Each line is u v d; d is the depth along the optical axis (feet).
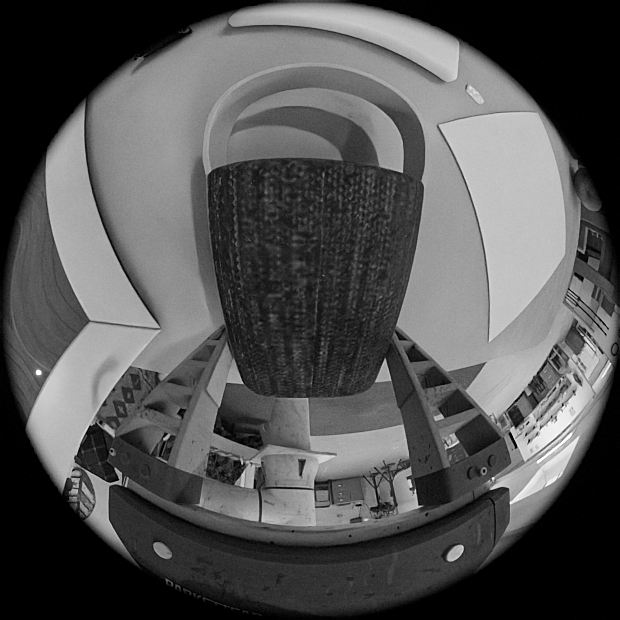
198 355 0.242
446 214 0.254
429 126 0.170
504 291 0.334
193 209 0.238
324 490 12.368
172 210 0.232
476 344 0.433
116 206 0.199
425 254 0.294
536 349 5.714
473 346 0.436
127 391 2.632
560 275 0.307
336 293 0.181
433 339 0.402
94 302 0.187
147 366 0.420
